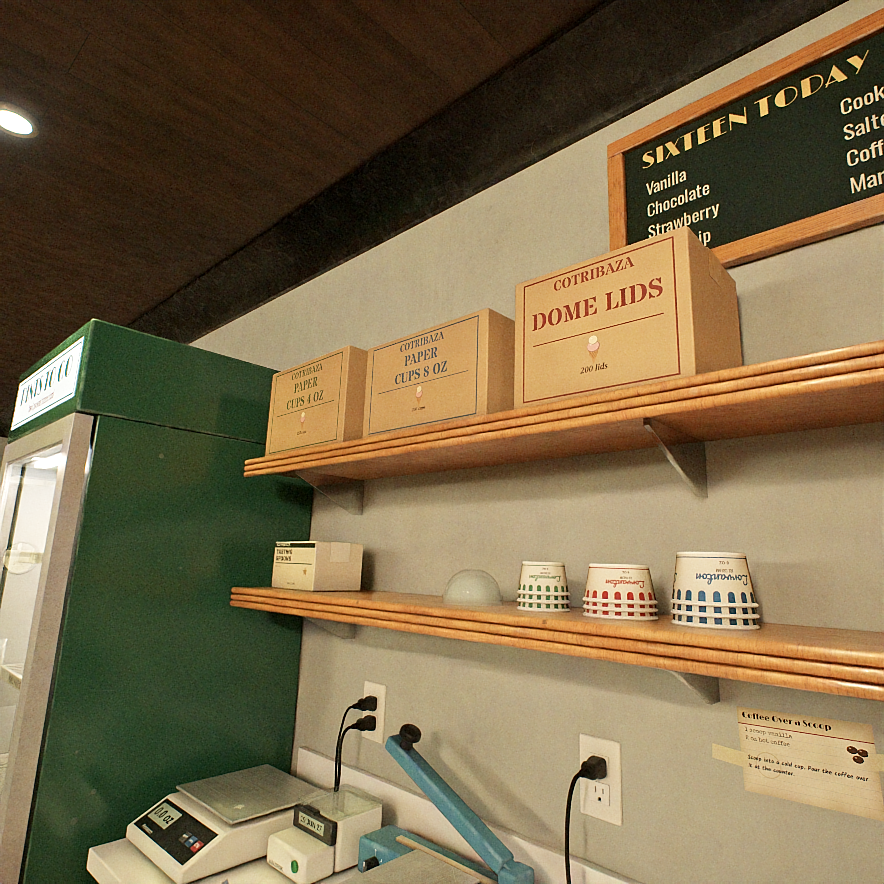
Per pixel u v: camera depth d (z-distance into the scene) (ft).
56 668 3.678
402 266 4.880
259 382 4.911
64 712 3.663
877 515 2.412
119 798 3.821
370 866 3.198
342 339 5.297
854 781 2.311
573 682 3.196
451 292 4.414
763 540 2.683
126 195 5.126
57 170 4.820
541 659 3.355
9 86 3.963
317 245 5.525
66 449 3.884
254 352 6.418
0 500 5.059
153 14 3.400
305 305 5.848
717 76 3.240
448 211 4.601
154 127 4.299
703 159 3.158
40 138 4.452
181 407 4.416
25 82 3.924
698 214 3.123
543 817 3.179
